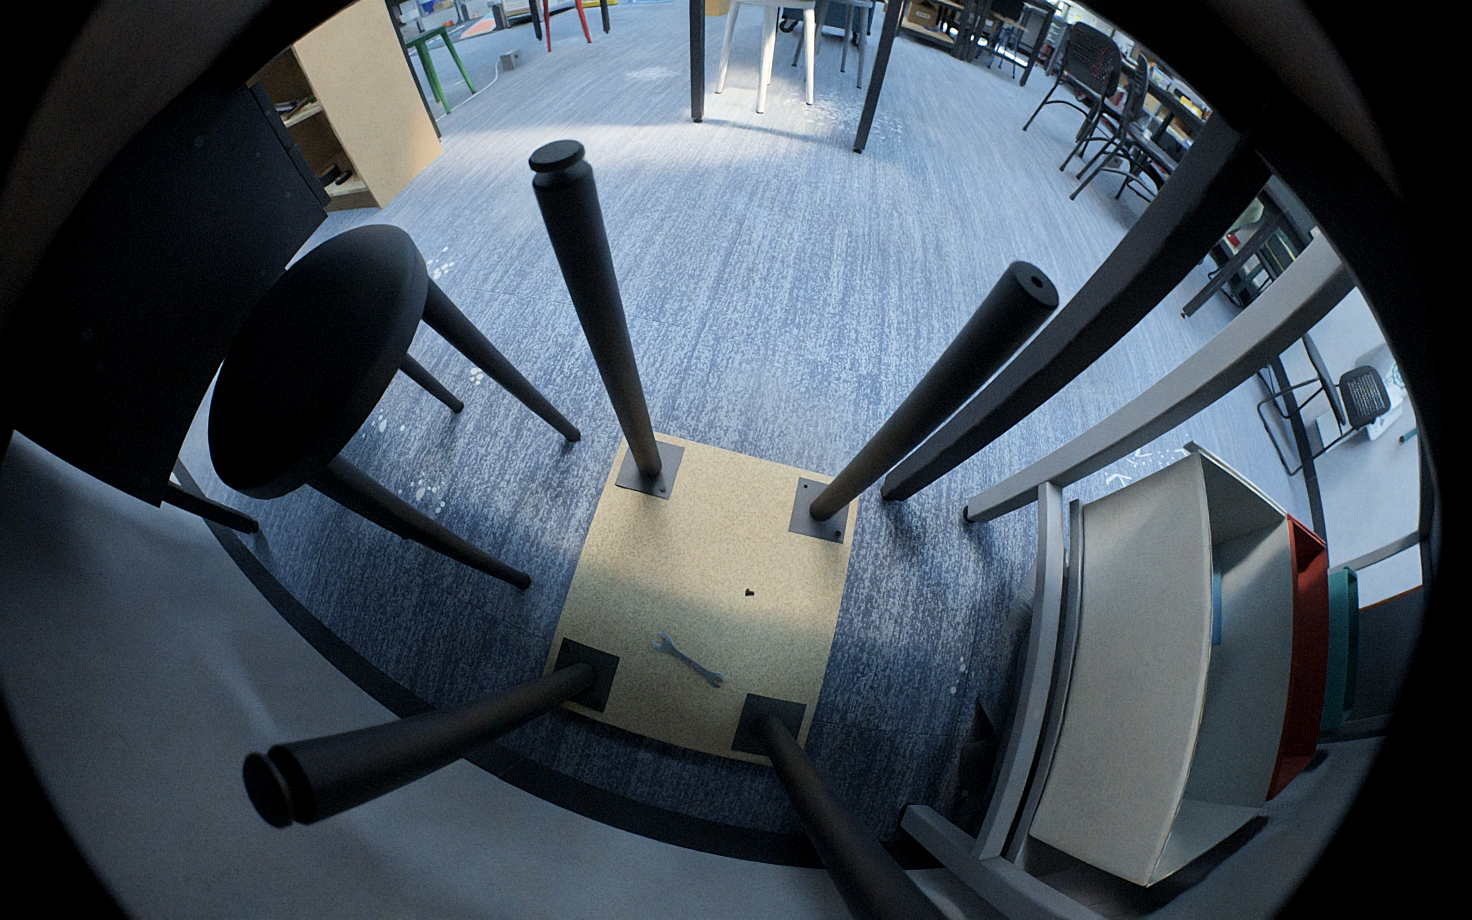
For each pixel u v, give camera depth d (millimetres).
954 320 817
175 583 258
